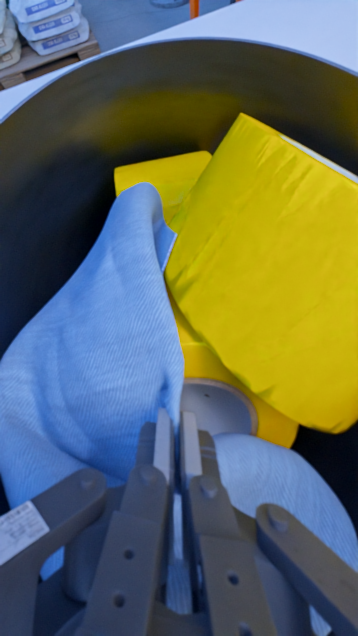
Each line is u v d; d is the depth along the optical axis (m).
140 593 0.061
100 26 2.368
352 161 0.236
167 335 0.144
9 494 0.133
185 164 0.297
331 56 0.548
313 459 0.207
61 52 1.942
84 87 0.298
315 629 0.111
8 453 0.144
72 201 0.338
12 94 0.652
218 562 0.067
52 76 0.670
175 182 0.279
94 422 0.148
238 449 0.139
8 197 0.266
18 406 0.171
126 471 0.151
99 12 2.534
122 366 0.146
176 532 0.141
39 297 0.281
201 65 0.291
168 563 0.087
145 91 0.315
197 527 0.080
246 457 0.138
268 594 0.075
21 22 1.869
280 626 0.072
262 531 0.080
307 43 0.584
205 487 0.090
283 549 0.075
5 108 0.623
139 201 0.214
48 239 0.310
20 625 0.068
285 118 0.274
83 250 0.365
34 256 0.288
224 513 0.084
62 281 0.323
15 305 0.248
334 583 0.069
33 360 0.186
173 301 0.171
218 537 0.072
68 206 0.334
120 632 0.055
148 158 0.372
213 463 0.107
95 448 0.151
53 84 0.279
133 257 0.176
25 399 0.175
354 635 0.061
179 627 0.061
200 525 0.080
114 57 0.290
